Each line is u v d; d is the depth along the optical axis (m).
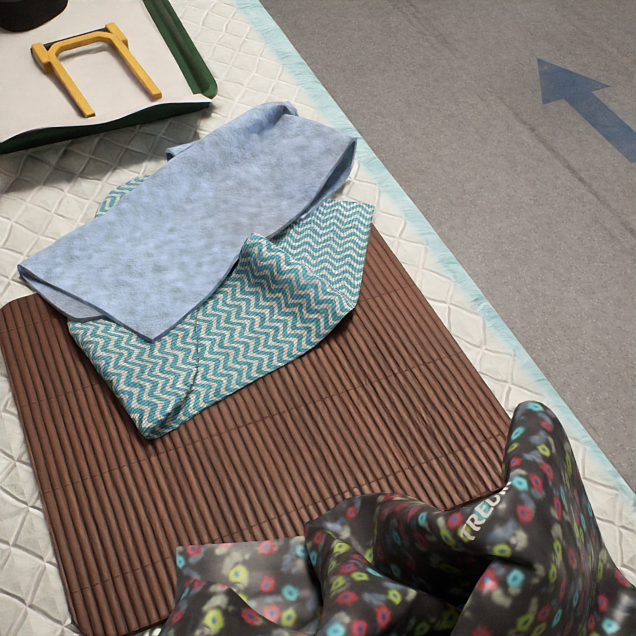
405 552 0.424
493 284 1.880
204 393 0.533
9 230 0.636
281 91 0.750
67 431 0.518
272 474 0.500
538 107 2.294
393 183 0.671
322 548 0.441
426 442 0.515
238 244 0.602
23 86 0.747
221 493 0.492
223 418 0.525
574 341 1.778
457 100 2.313
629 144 2.194
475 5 2.625
